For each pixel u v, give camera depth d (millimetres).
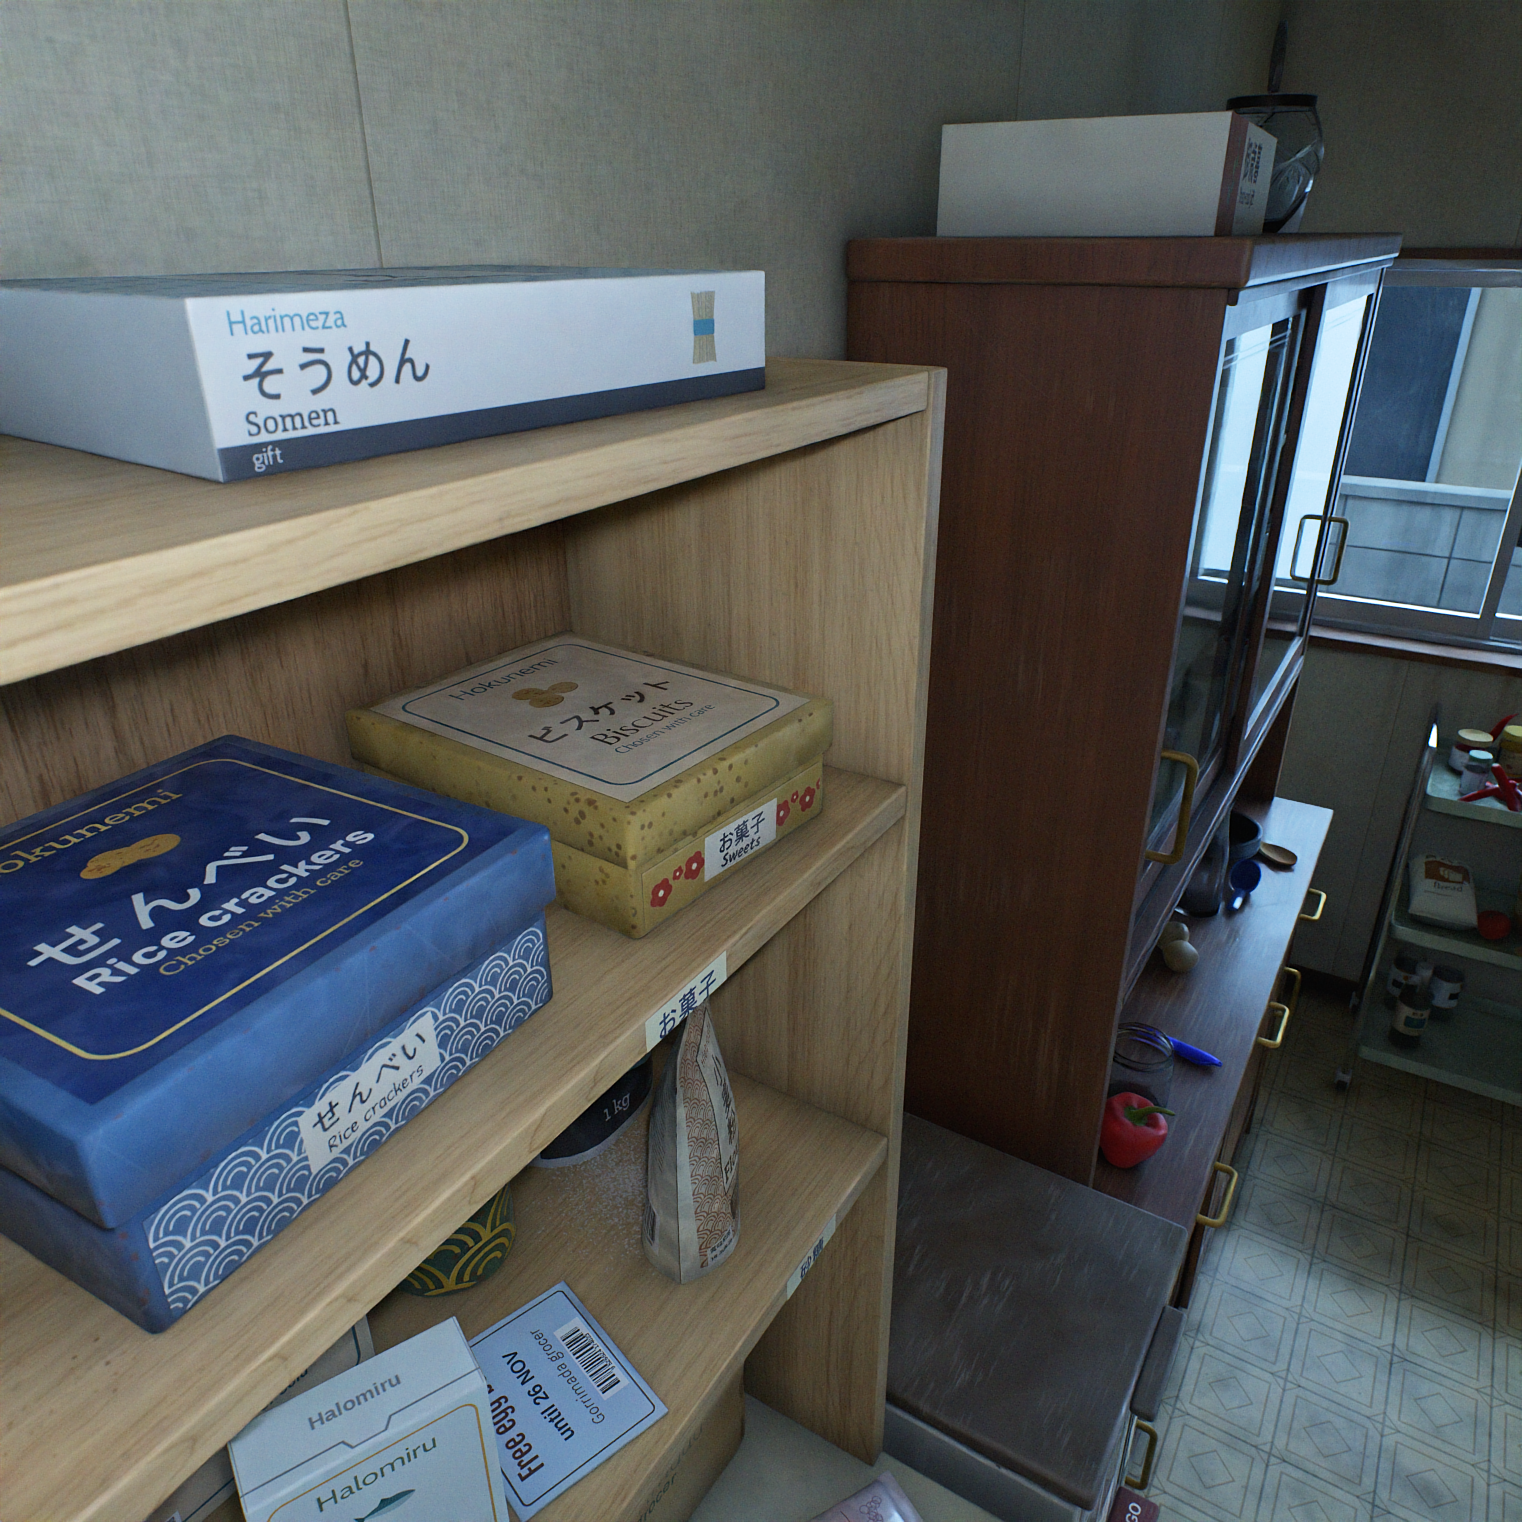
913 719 662
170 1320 343
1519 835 2536
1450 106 2143
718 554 693
